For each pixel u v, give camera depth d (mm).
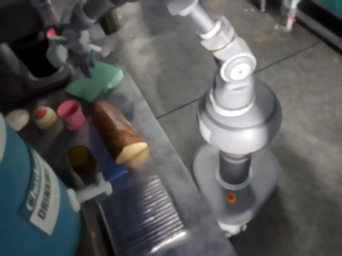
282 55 2486
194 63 2549
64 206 566
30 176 464
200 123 1163
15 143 448
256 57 2506
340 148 1914
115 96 1152
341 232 1613
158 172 932
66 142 1044
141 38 2842
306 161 1886
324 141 1957
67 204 585
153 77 2502
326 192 1753
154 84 2451
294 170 1859
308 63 2397
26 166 459
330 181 1790
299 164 1879
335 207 1696
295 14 2618
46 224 494
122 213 859
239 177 1481
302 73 2339
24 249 458
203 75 2450
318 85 2248
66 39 959
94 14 826
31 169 473
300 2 2899
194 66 2526
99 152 1003
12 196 416
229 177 1493
